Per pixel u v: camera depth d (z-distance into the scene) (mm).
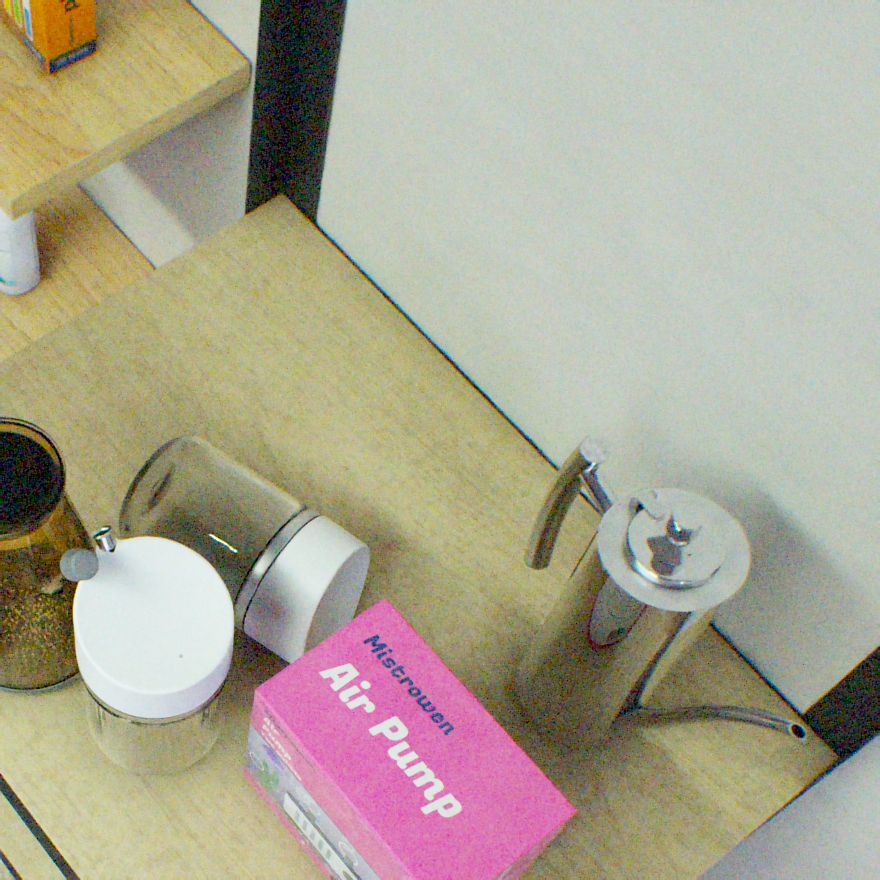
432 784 716
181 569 744
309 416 952
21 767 854
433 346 976
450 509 927
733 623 886
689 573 693
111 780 852
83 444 941
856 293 660
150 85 957
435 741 725
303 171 987
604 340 831
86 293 1283
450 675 739
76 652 759
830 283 669
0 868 1489
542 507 810
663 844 842
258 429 948
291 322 982
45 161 930
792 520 786
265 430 948
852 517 746
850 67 595
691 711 740
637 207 746
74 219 1315
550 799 714
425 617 896
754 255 698
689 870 836
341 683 736
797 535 790
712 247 718
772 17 612
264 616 827
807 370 713
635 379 828
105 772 853
